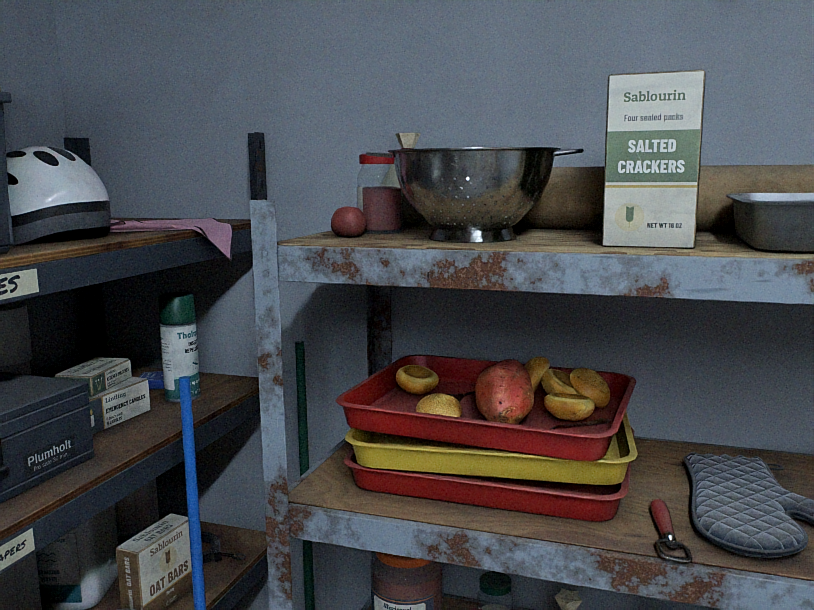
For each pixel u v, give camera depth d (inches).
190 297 54.21
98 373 49.05
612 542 37.72
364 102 55.04
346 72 55.08
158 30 59.52
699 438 51.57
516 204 38.38
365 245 38.64
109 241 42.29
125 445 46.33
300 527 42.20
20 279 35.95
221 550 60.49
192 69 59.16
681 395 51.44
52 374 64.20
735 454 48.85
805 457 48.22
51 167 40.89
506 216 42.98
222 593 54.85
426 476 41.77
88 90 62.69
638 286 33.84
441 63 52.69
